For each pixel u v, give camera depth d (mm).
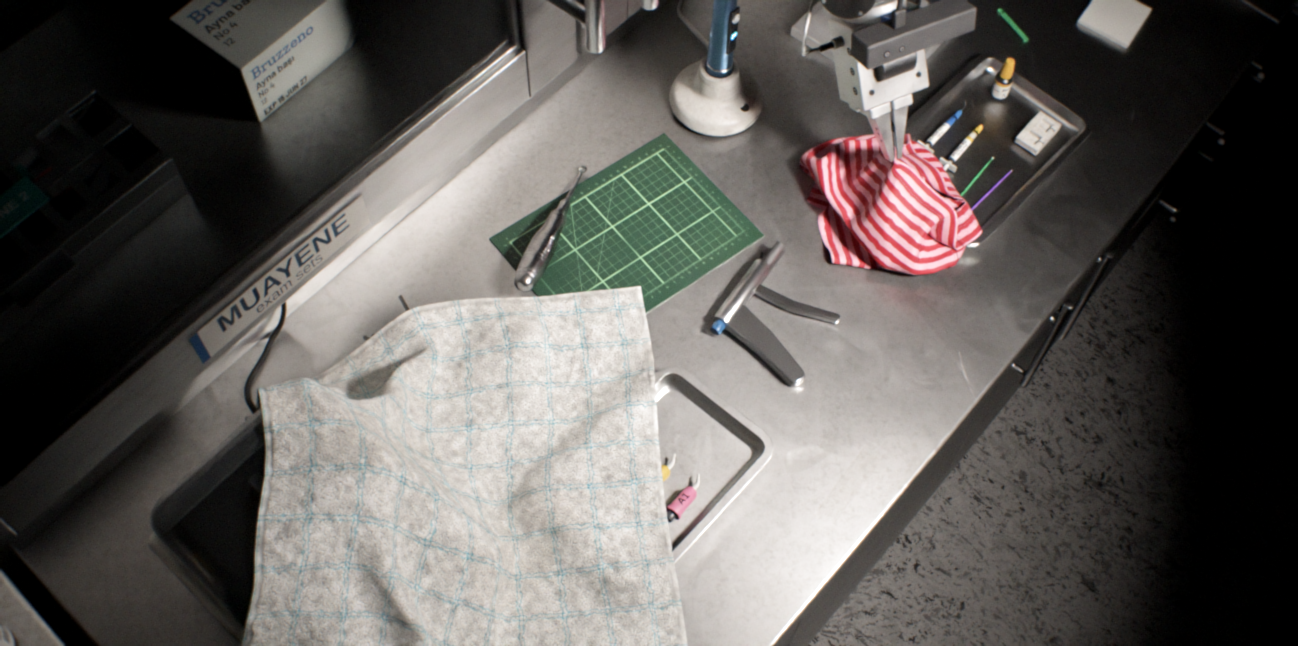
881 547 1892
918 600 2103
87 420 645
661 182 1398
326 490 1024
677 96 1434
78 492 1185
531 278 1299
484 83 758
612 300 1317
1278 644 2074
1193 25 1554
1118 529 2175
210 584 1004
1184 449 2256
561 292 1324
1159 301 2414
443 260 1343
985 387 1286
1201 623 2092
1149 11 1554
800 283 1341
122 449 1203
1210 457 2249
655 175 1403
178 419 1240
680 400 1266
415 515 1077
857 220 1340
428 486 1092
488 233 1361
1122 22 1542
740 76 1446
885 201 1311
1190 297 2421
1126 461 2242
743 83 1439
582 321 1303
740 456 1238
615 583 1153
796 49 1506
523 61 776
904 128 1296
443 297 1320
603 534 1174
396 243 1352
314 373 1271
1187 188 2555
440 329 1275
